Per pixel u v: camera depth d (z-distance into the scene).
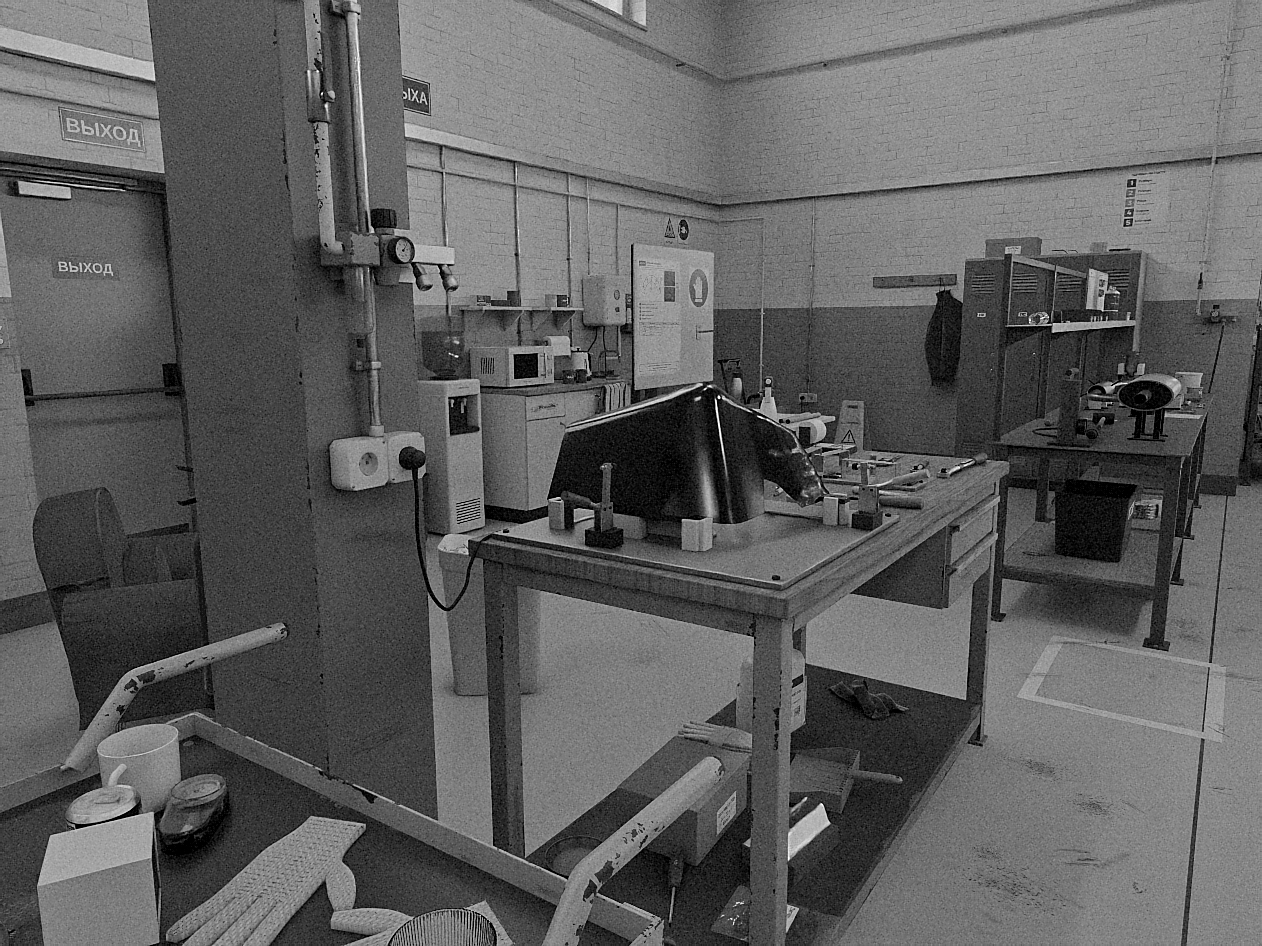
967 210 7.335
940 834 2.291
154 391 4.496
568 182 6.675
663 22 7.563
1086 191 6.828
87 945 0.808
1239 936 1.917
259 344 1.440
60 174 4.090
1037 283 6.641
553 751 2.744
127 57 3.998
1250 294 6.342
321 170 1.308
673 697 3.130
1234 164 6.290
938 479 2.374
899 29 7.441
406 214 1.529
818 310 8.196
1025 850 2.222
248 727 1.631
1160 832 2.299
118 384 4.442
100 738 1.126
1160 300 6.654
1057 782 2.545
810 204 8.095
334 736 1.502
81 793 1.104
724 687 3.212
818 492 1.830
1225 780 2.555
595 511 1.639
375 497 1.528
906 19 7.398
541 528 1.794
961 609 4.057
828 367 8.219
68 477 4.292
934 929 1.937
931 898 2.040
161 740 1.114
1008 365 6.838
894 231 7.698
